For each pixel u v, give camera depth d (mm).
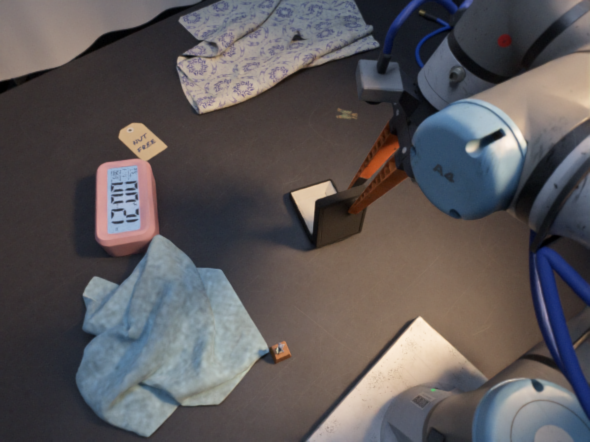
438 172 215
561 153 177
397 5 873
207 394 455
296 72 746
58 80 699
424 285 545
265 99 706
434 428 325
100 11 735
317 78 741
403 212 603
